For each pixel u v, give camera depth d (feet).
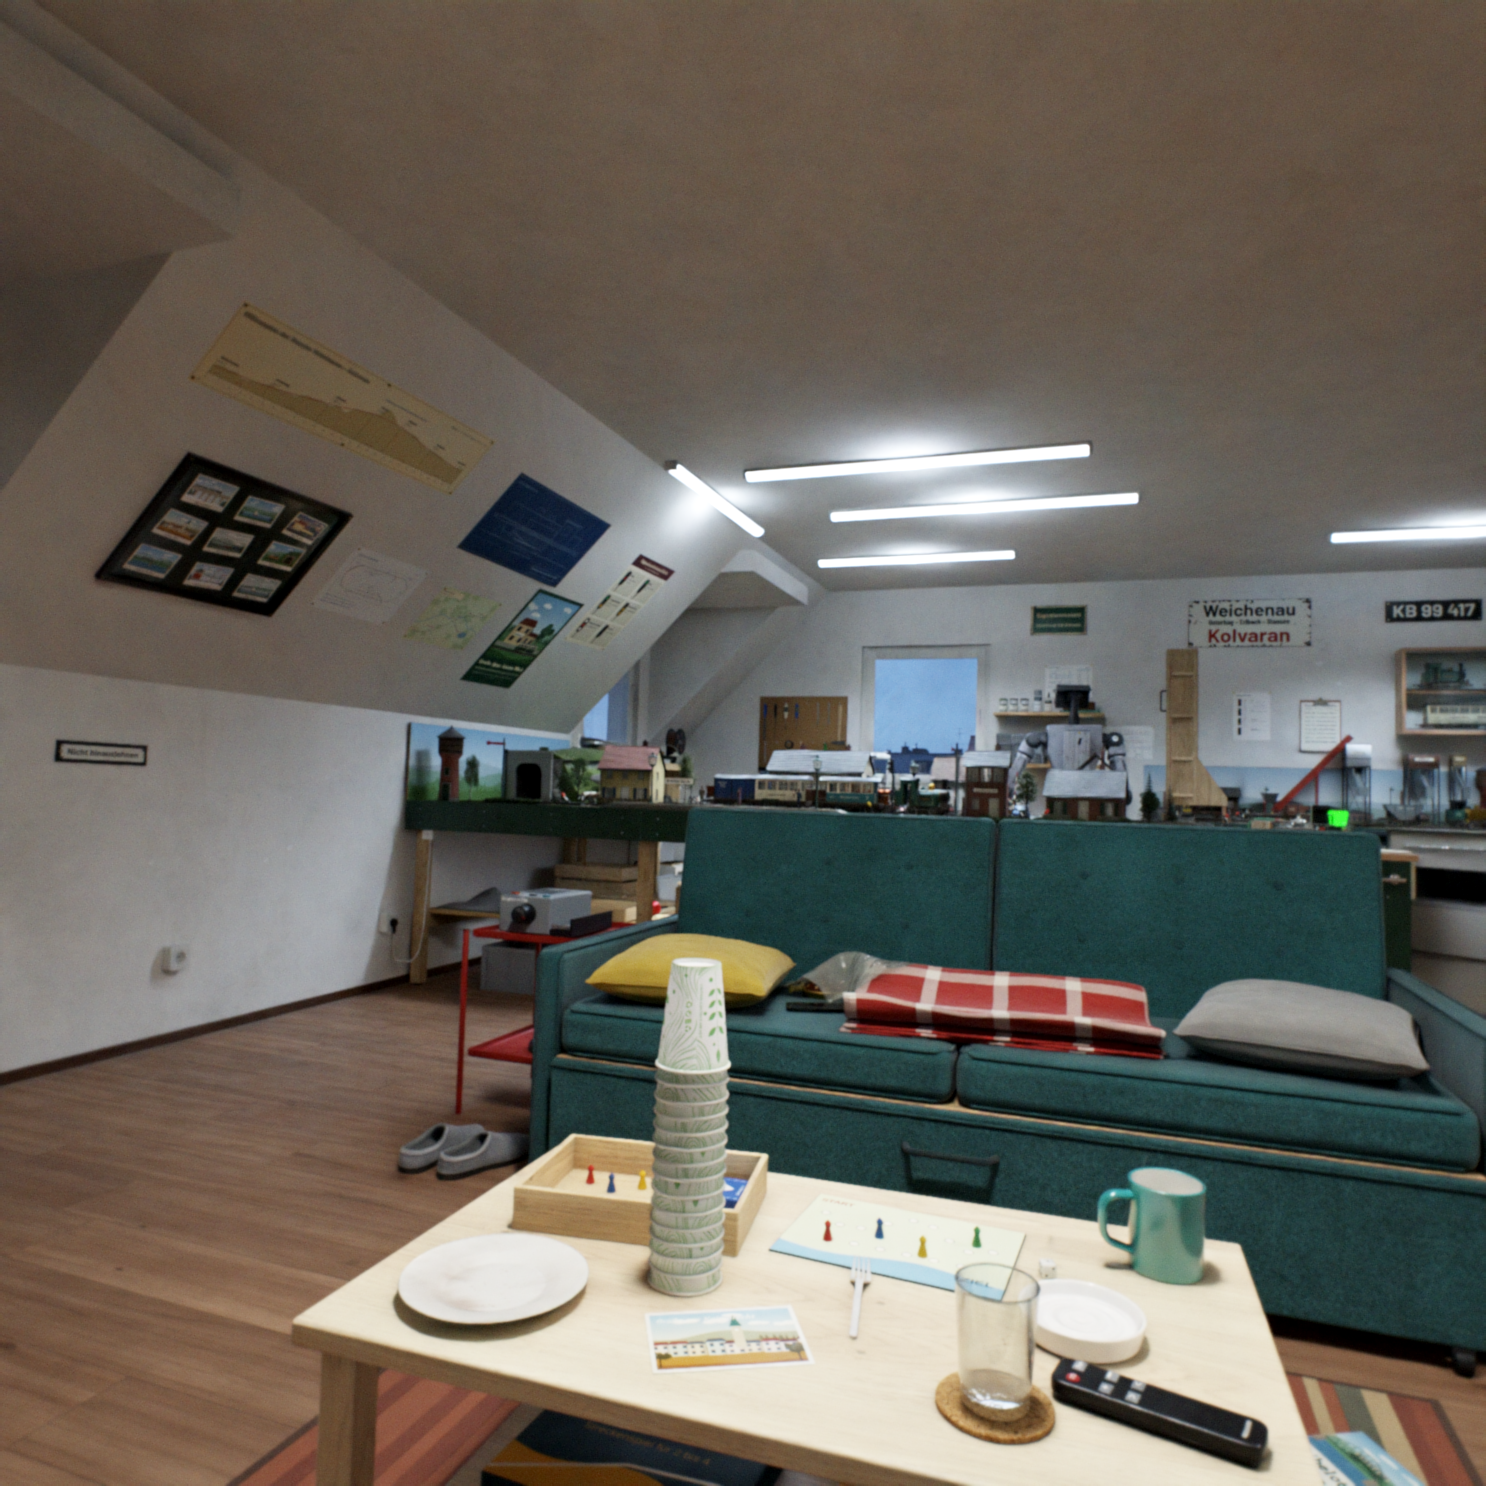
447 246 9.091
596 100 7.086
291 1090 10.044
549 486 13.669
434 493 12.231
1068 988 7.593
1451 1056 6.309
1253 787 20.825
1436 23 6.128
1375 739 20.150
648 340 10.886
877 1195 4.345
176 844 11.738
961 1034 6.891
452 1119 9.343
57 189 7.213
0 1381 5.107
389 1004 14.037
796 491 16.191
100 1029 10.872
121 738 11.067
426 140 7.587
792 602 22.150
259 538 10.866
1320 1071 6.222
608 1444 3.792
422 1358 3.041
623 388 12.222
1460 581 19.816
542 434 12.762
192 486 9.793
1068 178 7.804
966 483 15.495
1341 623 20.475
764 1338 3.173
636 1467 3.668
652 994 7.619
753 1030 7.158
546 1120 7.707
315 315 9.323
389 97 7.117
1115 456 14.063
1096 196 8.025
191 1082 10.191
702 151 7.620
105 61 6.792
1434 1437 5.003
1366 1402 5.286
